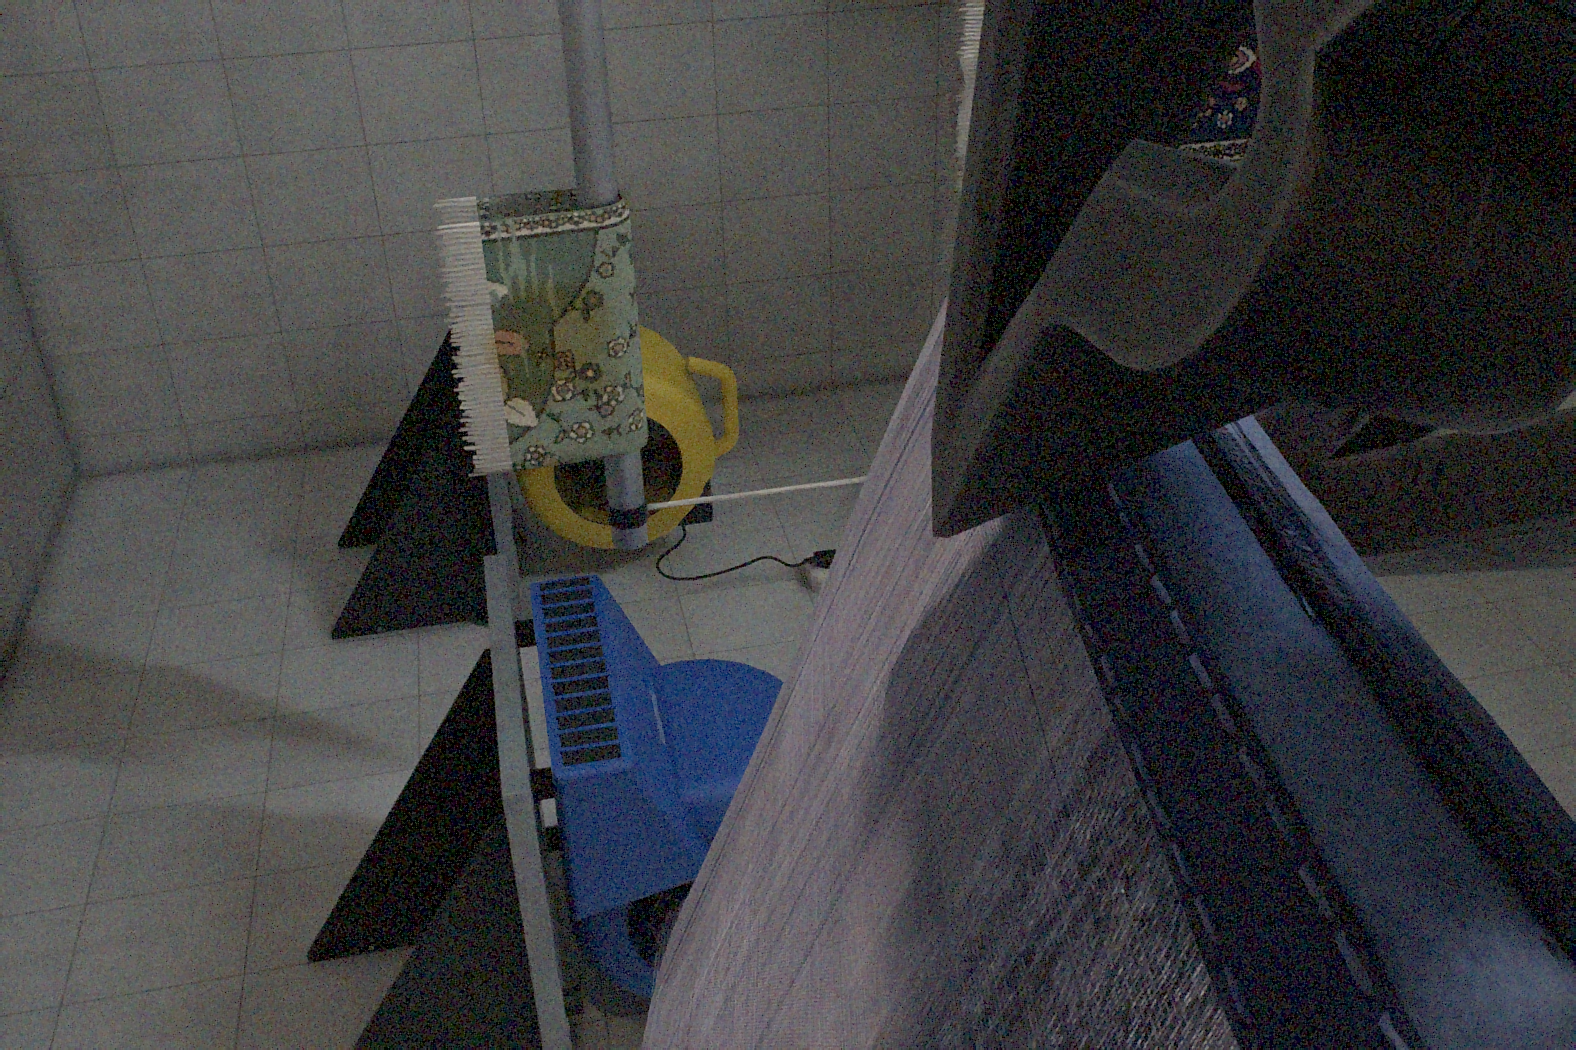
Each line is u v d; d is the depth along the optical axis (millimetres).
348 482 3411
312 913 2299
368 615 2889
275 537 3220
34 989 2187
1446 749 78
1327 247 64
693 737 1901
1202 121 2561
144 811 2503
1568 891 67
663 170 3384
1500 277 67
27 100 3040
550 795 1732
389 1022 1859
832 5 3278
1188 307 68
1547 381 70
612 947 1901
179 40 3043
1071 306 80
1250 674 86
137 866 2394
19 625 2940
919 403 193
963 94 2452
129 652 2882
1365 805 72
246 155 3182
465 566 2879
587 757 1703
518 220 1828
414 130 3227
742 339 3633
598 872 1762
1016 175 110
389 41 3127
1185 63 104
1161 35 102
